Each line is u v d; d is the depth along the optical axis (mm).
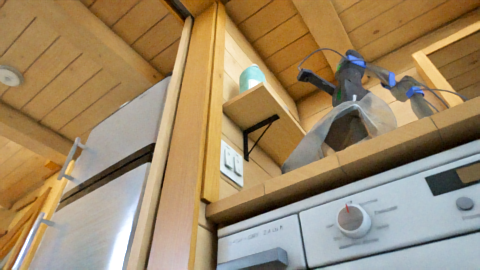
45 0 1309
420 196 448
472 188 414
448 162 456
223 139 910
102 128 1470
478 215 393
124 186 989
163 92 1252
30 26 1544
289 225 557
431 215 426
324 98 1796
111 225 901
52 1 1312
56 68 1737
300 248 520
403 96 1001
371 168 543
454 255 388
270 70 1743
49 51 1653
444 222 412
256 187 633
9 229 2153
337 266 469
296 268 505
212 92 949
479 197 403
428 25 1560
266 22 1540
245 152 985
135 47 1640
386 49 1664
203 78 1000
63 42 1613
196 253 610
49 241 1110
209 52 1093
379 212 471
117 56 1522
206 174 732
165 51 1660
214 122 877
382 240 447
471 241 386
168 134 922
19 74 1754
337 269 466
